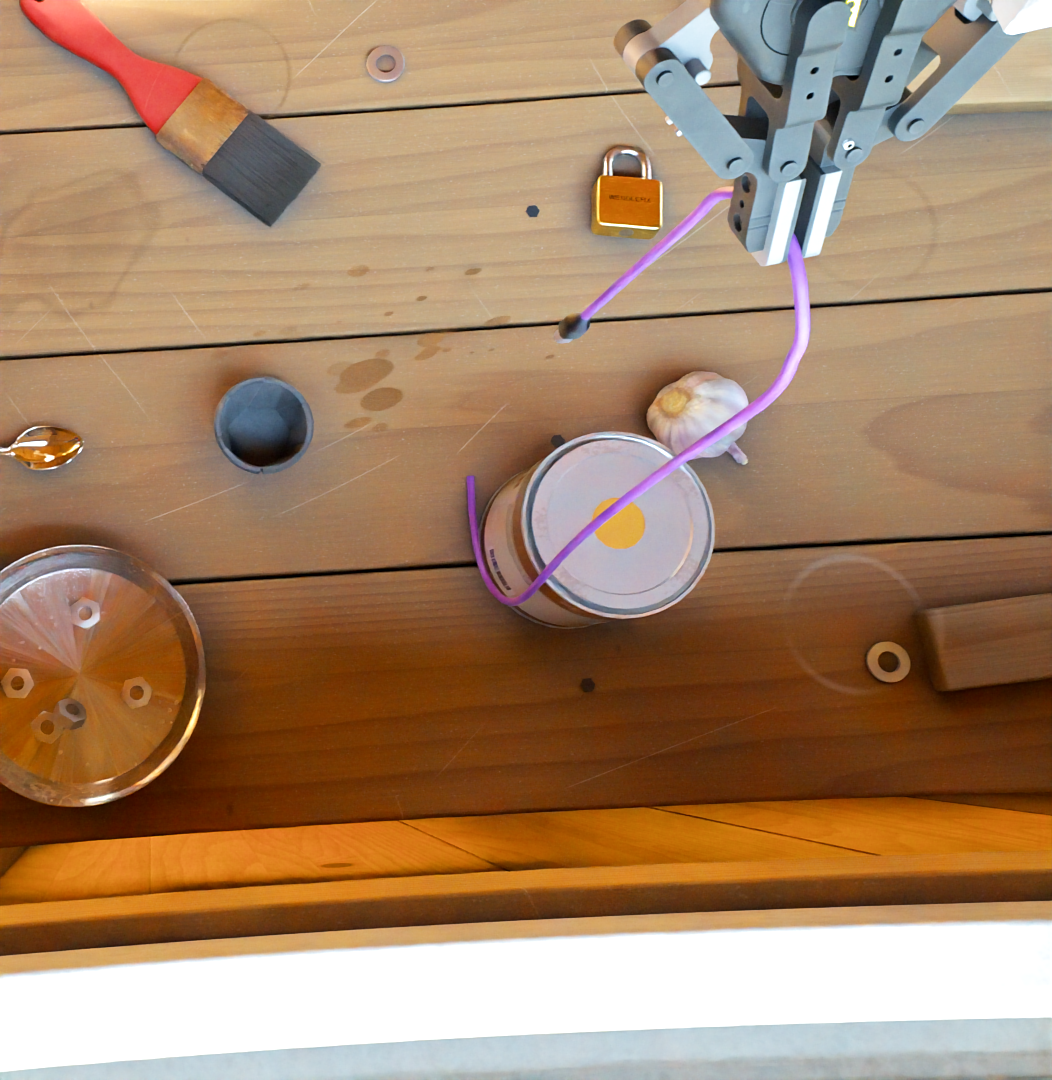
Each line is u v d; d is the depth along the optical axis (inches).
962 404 39.07
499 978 22.77
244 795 37.17
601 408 38.94
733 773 37.44
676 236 24.97
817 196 20.78
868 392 39.10
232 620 37.89
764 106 19.97
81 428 38.68
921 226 39.86
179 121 39.40
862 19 18.97
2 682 36.71
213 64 40.41
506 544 35.47
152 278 39.38
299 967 22.75
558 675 37.77
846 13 18.45
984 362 39.26
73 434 38.25
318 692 37.62
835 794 37.40
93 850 55.06
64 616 37.38
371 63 40.35
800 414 38.98
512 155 40.07
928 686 37.87
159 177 39.85
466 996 22.72
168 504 38.37
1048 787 37.52
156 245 39.54
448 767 37.36
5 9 40.59
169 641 37.31
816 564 38.33
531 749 37.46
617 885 24.75
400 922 24.58
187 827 37.03
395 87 40.36
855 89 19.63
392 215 39.76
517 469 38.64
